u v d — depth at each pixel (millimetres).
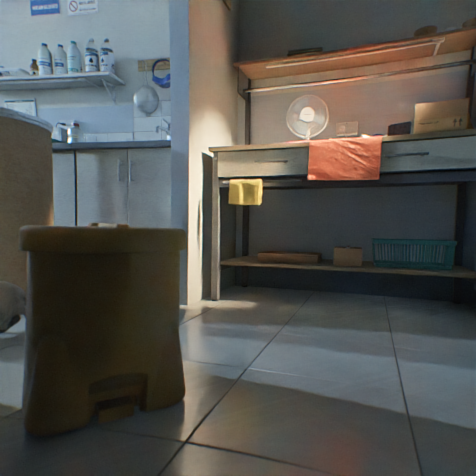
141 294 859
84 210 2396
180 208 2037
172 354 922
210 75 2251
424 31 2165
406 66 2403
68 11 3060
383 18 2434
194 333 1528
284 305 2095
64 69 2978
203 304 2080
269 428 839
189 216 2030
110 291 828
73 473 704
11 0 3199
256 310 1955
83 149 2403
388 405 969
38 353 838
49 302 834
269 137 2651
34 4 3140
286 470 708
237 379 1089
